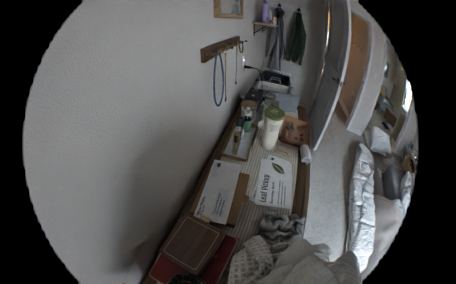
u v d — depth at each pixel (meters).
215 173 0.581
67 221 0.116
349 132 1.970
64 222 0.108
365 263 0.476
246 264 0.155
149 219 0.364
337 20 0.817
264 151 0.707
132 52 0.198
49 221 0.071
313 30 1.314
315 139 1.720
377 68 1.046
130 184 0.281
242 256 0.173
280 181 0.588
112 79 0.182
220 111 0.723
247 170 0.638
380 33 0.527
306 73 1.805
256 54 1.273
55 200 0.099
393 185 0.720
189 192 0.604
